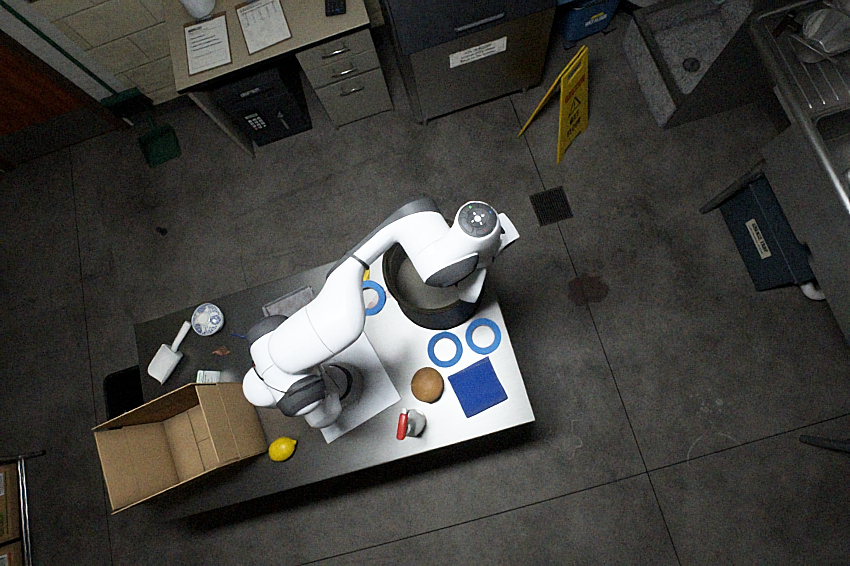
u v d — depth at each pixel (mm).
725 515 2098
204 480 1550
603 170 2515
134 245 2809
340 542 2299
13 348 2776
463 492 2272
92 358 2691
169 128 2872
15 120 2689
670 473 2165
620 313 2348
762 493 2096
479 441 2312
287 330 791
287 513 2362
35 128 2789
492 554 2196
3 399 2714
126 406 1940
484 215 758
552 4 1936
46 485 2566
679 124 2494
